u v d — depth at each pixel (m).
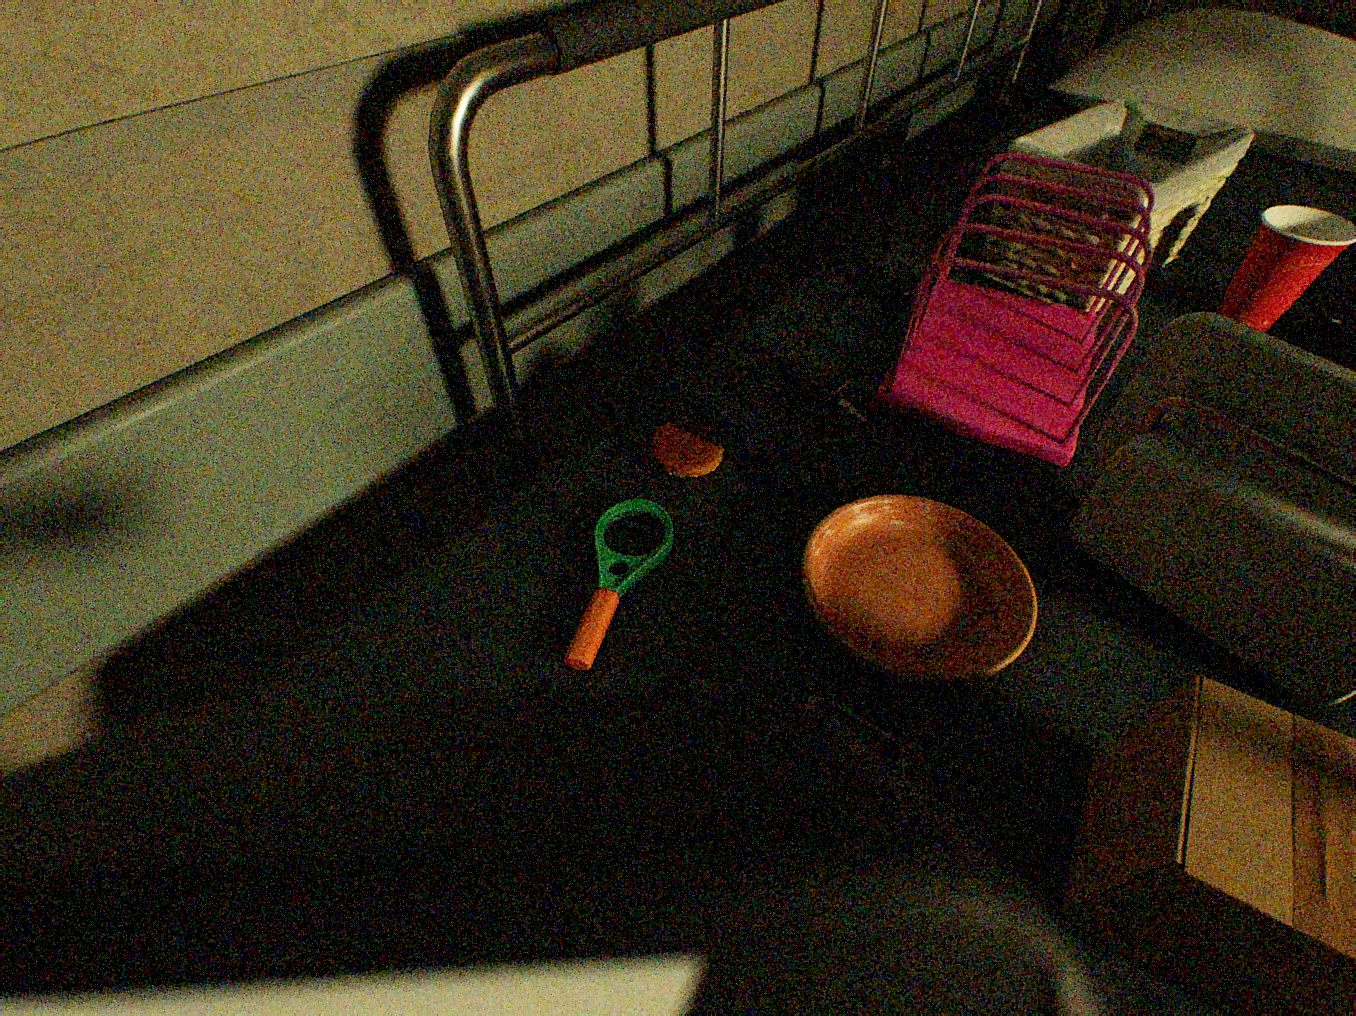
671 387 0.635
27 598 0.427
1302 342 0.690
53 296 0.384
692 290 0.901
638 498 0.538
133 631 0.493
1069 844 0.366
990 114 1.511
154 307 0.425
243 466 0.497
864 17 0.912
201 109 0.394
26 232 0.363
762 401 0.539
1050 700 0.423
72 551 0.434
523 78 0.439
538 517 0.524
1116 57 1.099
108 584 0.462
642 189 0.695
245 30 0.397
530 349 0.678
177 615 0.538
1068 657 0.443
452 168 0.430
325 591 0.648
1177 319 0.400
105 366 0.420
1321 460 0.352
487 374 0.556
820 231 1.119
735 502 0.536
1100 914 0.318
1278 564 0.379
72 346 0.402
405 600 0.472
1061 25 1.575
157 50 0.371
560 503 0.534
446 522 0.738
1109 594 0.477
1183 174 0.619
